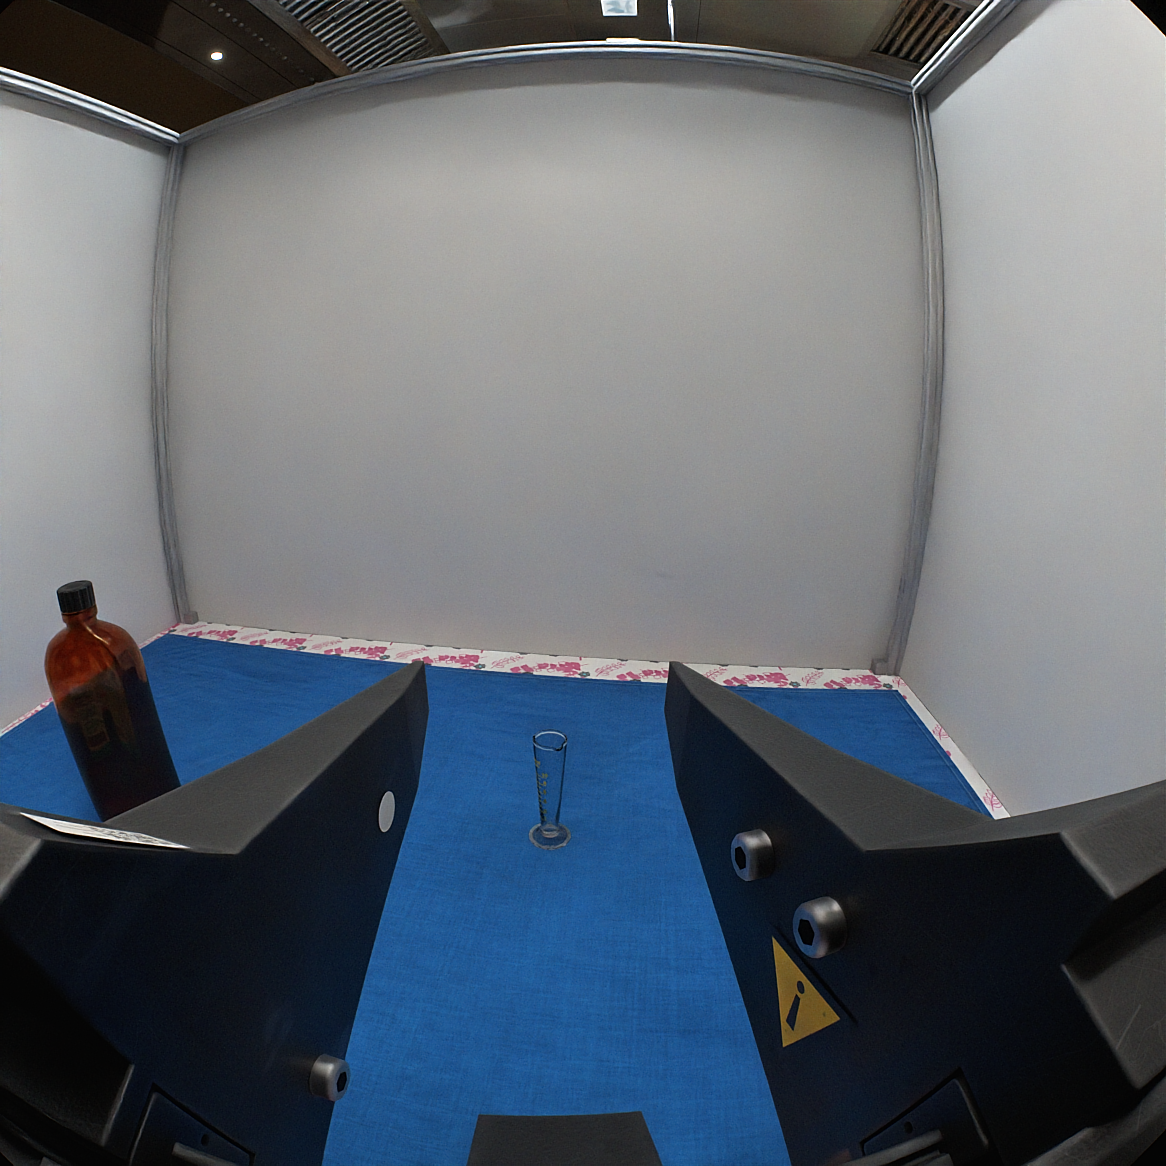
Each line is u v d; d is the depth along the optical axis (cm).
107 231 52.1
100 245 51.8
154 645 72.2
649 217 58.9
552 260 61.8
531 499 70.8
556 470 69.4
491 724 59.2
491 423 68.5
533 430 68.2
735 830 6.8
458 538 73.4
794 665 73.3
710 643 73.7
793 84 50.3
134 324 63.1
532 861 40.1
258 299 66.3
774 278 59.3
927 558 63.8
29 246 39.8
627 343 63.9
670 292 61.5
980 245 44.5
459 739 56.1
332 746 6.2
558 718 60.8
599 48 50.2
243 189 61.3
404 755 8.1
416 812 44.8
